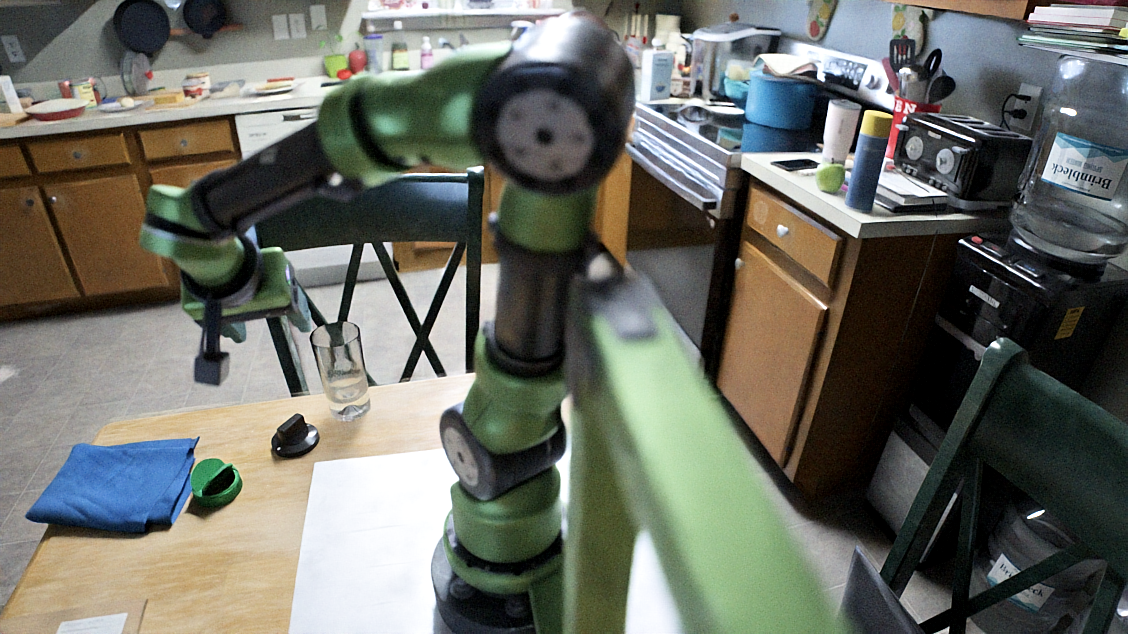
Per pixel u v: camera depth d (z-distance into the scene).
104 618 0.576
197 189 0.375
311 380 2.249
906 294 1.472
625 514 0.282
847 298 1.416
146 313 2.631
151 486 0.728
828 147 1.648
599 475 0.264
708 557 0.132
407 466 0.805
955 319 1.370
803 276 1.572
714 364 2.114
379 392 0.956
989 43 1.504
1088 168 1.048
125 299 2.671
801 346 1.591
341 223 1.177
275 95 2.424
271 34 2.702
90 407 2.032
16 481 1.695
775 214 1.621
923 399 1.546
